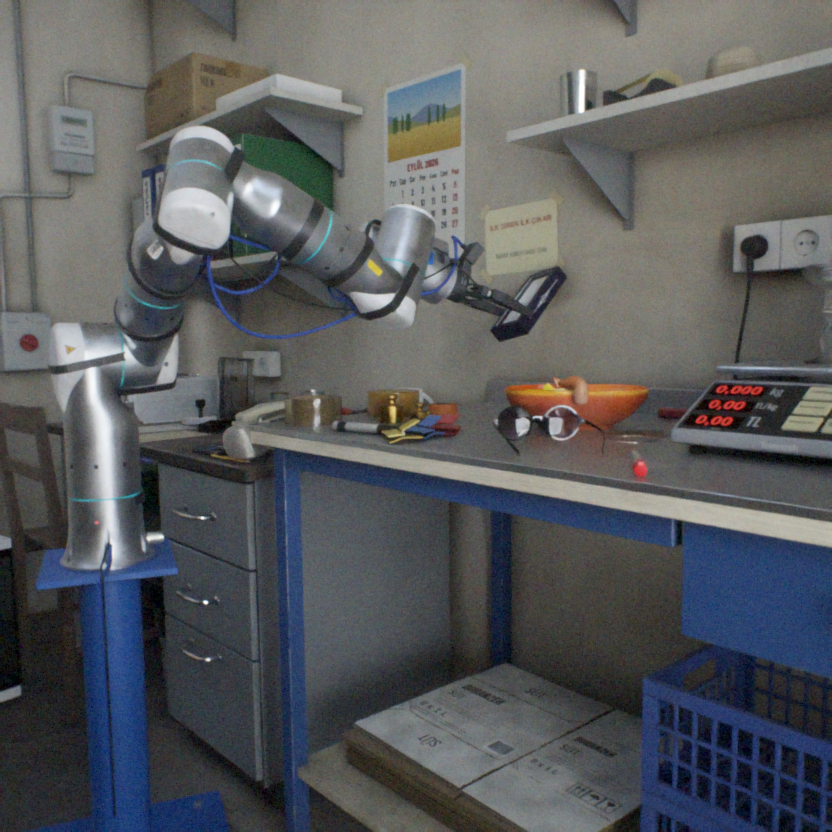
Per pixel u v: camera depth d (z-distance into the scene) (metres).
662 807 1.101
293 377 2.509
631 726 1.496
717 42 1.421
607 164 1.520
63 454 2.459
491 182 1.839
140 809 1.471
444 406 1.509
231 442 1.644
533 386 1.437
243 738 1.699
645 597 1.620
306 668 1.735
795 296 1.355
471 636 2.005
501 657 1.882
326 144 2.203
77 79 2.879
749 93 1.187
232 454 1.653
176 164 1.144
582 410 1.277
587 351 1.678
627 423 1.400
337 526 1.765
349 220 2.238
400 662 1.921
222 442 1.830
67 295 2.907
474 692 1.644
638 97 1.268
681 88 1.212
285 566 1.460
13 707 2.201
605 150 1.512
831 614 0.752
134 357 1.387
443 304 1.987
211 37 2.719
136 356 1.383
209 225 1.122
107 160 2.970
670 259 1.521
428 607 1.972
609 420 1.286
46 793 1.783
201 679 1.827
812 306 1.336
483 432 1.297
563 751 1.409
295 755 1.498
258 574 1.637
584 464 0.973
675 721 1.077
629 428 1.328
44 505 2.904
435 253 1.541
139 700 1.460
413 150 2.022
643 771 1.119
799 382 1.067
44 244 2.843
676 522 0.871
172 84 2.371
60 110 2.787
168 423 2.413
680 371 1.524
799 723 1.407
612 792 1.282
